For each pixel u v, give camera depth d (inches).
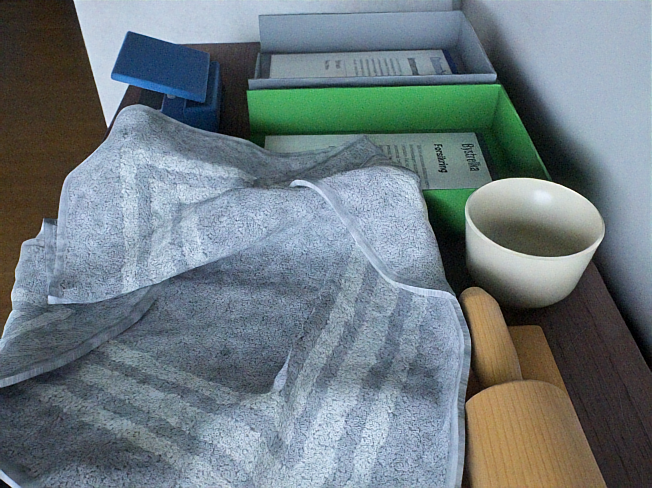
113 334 15.59
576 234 17.10
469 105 23.82
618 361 15.88
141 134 19.33
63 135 86.82
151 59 23.78
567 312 17.19
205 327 15.93
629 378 15.48
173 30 38.07
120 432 12.26
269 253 18.98
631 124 17.80
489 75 24.03
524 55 26.74
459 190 18.27
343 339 14.91
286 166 22.16
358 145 22.60
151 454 11.65
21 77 100.97
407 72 28.07
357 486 12.21
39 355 14.14
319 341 14.38
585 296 17.64
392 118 24.10
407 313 16.09
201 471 11.41
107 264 17.77
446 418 12.48
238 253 18.99
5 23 118.85
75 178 19.04
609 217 19.29
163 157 19.45
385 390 13.41
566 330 16.69
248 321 16.07
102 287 17.00
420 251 16.95
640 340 17.60
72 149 83.99
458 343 13.92
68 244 18.26
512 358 13.20
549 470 10.47
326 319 14.92
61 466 11.24
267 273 18.27
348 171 17.94
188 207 19.55
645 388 15.24
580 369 15.71
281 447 12.58
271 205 17.63
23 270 17.89
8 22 119.22
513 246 18.44
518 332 15.73
